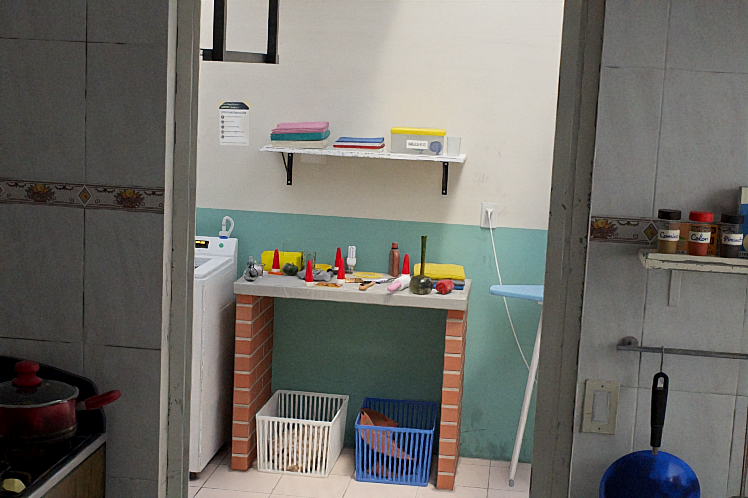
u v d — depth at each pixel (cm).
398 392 553.9
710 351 237.5
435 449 555.6
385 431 508.4
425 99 532.6
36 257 257.7
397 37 530.2
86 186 253.9
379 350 552.1
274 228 550.1
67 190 254.6
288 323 555.8
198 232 555.0
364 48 532.8
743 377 242.0
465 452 554.0
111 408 260.5
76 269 256.9
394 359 551.8
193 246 260.0
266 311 538.6
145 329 256.9
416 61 530.7
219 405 527.8
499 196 534.7
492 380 547.4
